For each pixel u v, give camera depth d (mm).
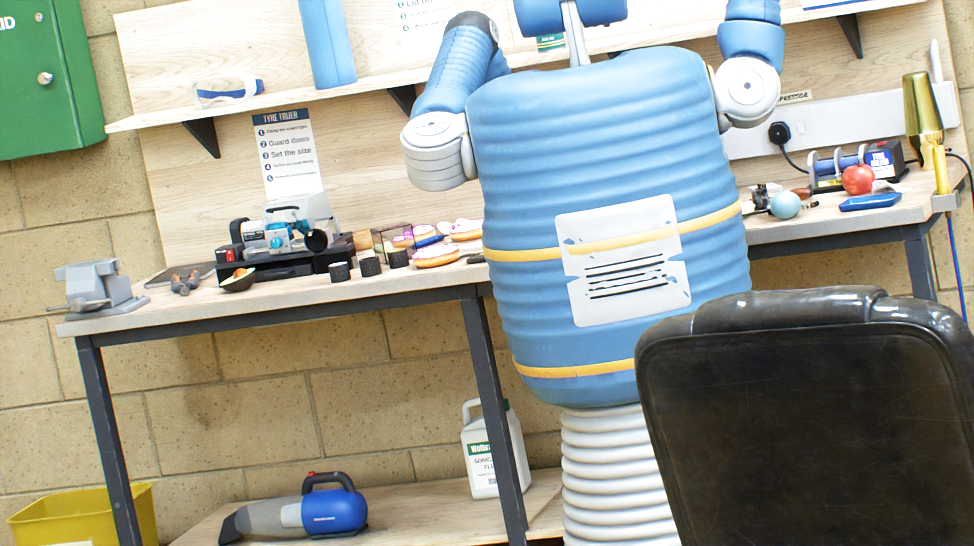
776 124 6204
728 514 3863
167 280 6504
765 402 3752
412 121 5082
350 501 6280
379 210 6613
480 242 6169
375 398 6731
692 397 3802
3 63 6696
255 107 6475
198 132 6613
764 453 3793
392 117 6558
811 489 3783
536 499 6315
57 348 6971
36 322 6975
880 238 5679
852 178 5861
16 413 7042
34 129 6704
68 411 6995
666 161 4882
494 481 6385
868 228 5638
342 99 6589
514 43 6432
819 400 3709
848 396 3683
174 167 6755
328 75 6434
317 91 6426
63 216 6897
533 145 4883
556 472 6536
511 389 6618
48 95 6676
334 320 6725
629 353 4915
